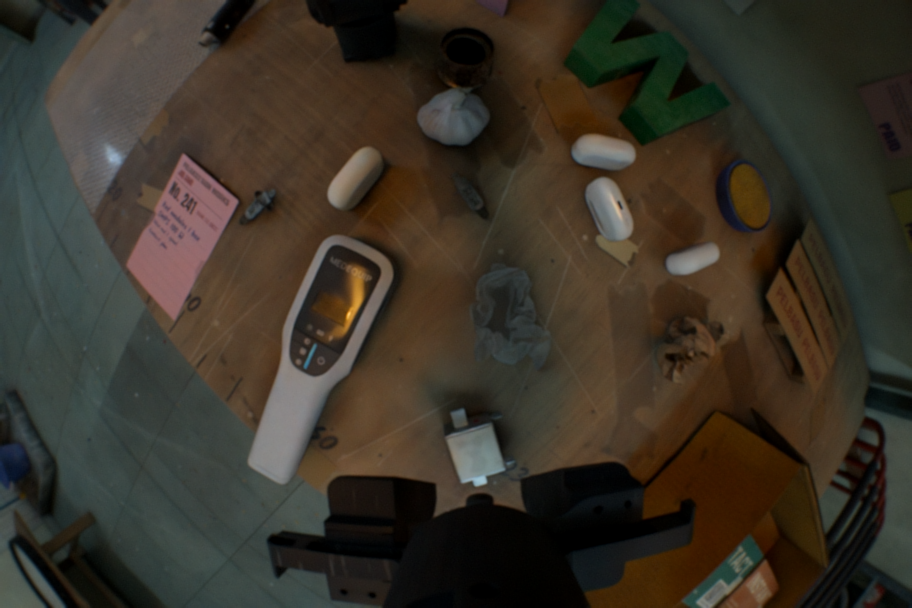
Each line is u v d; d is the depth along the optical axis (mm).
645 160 336
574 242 336
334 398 331
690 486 311
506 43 318
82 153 284
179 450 1099
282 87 306
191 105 298
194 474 1109
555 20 319
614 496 116
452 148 323
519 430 344
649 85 291
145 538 1107
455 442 310
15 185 909
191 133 301
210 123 302
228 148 307
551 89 324
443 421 339
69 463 1051
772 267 356
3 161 866
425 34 312
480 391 339
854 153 236
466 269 331
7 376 975
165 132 297
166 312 313
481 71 293
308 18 301
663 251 343
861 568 707
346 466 336
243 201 312
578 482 130
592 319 342
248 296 319
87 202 292
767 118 337
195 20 286
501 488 347
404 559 91
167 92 293
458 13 312
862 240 301
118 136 290
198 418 1099
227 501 1125
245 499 1129
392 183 322
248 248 316
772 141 358
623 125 331
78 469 1058
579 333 342
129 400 1071
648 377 351
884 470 357
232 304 318
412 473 340
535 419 345
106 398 1060
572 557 107
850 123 215
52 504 1044
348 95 312
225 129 305
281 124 309
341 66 309
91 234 1010
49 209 967
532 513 171
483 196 328
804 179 349
